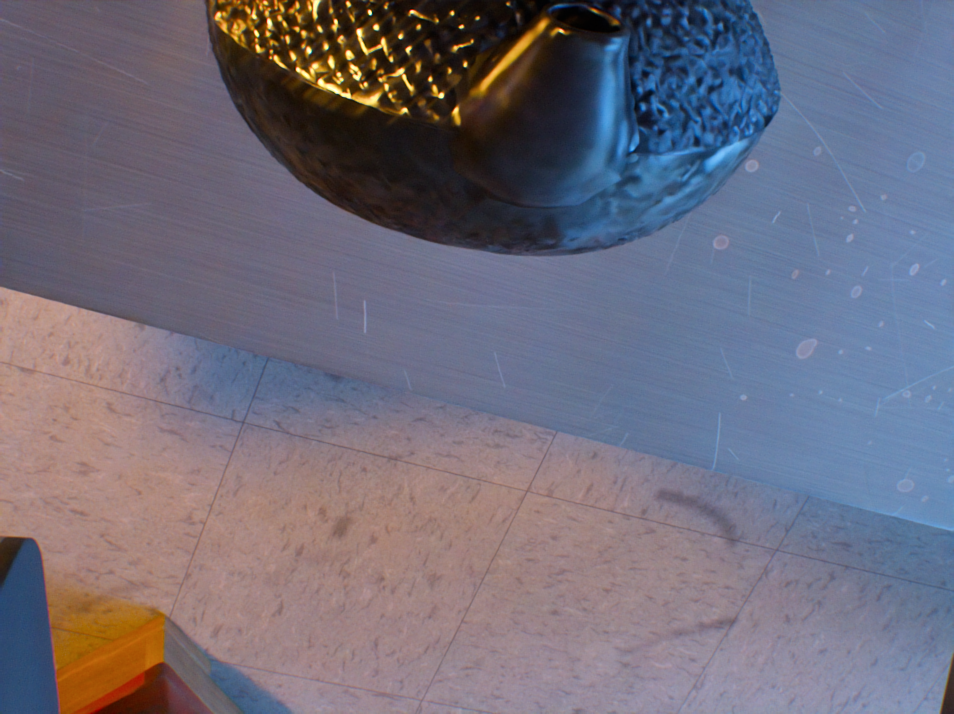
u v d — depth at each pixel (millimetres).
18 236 386
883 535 1735
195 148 382
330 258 404
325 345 417
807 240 425
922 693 1885
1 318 1416
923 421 465
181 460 1529
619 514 1655
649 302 427
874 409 459
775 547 1717
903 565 1765
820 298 435
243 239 397
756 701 1841
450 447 1574
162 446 1517
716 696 1825
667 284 425
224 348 1471
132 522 1558
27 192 380
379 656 1704
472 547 1646
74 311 1425
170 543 1579
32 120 371
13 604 108
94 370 1460
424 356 424
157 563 1589
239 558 1603
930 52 401
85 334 1439
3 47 360
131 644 1611
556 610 1711
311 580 1633
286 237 398
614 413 444
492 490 1611
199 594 1619
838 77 401
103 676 1629
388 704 1744
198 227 393
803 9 389
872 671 1848
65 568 1574
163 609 1622
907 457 471
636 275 422
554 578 1687
